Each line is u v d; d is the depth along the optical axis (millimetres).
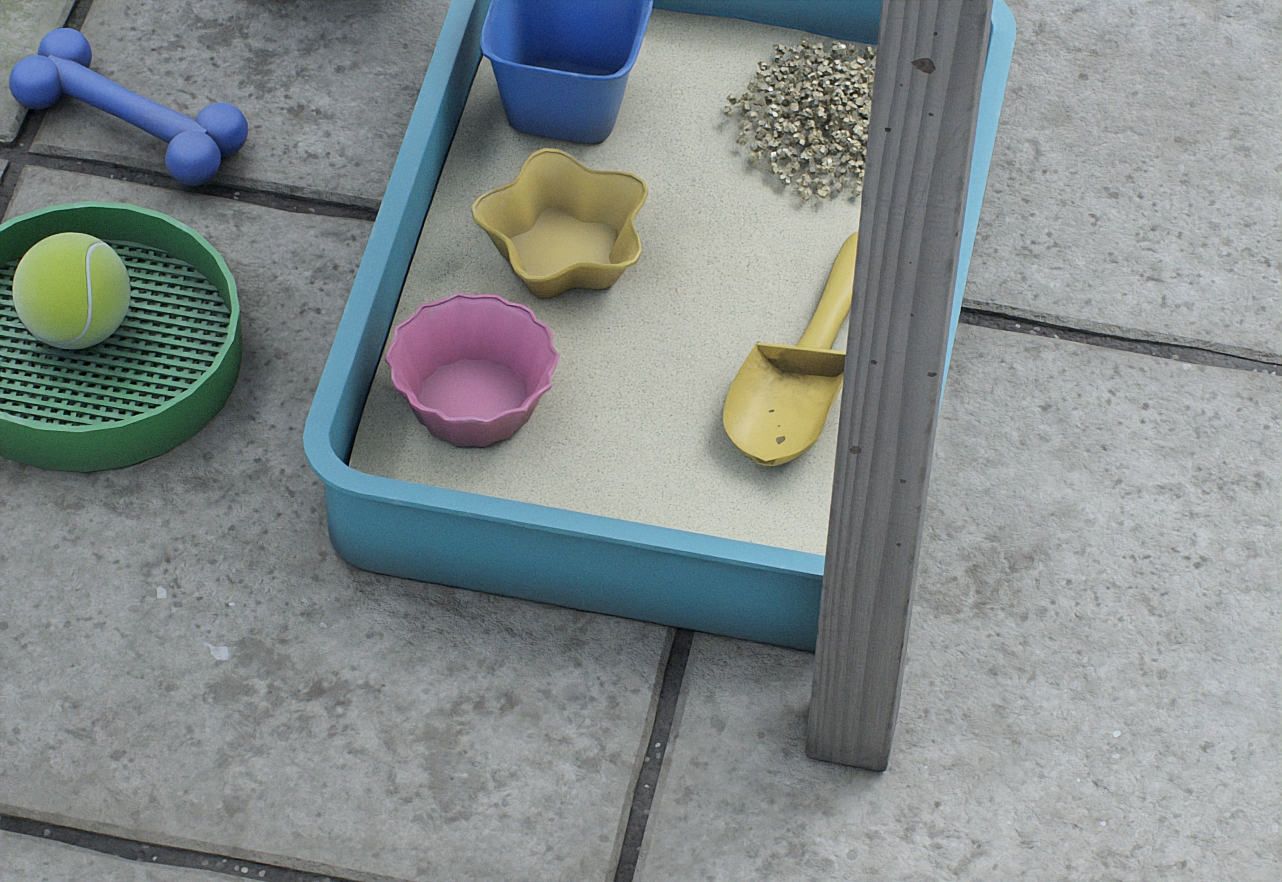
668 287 2121
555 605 2023
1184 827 1941
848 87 2195
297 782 1946
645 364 2086
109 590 2023
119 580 2027
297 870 1916
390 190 2099
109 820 1927
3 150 2239
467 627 2012
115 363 2115
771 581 1962
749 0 2250
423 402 2056
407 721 1972
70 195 2211
